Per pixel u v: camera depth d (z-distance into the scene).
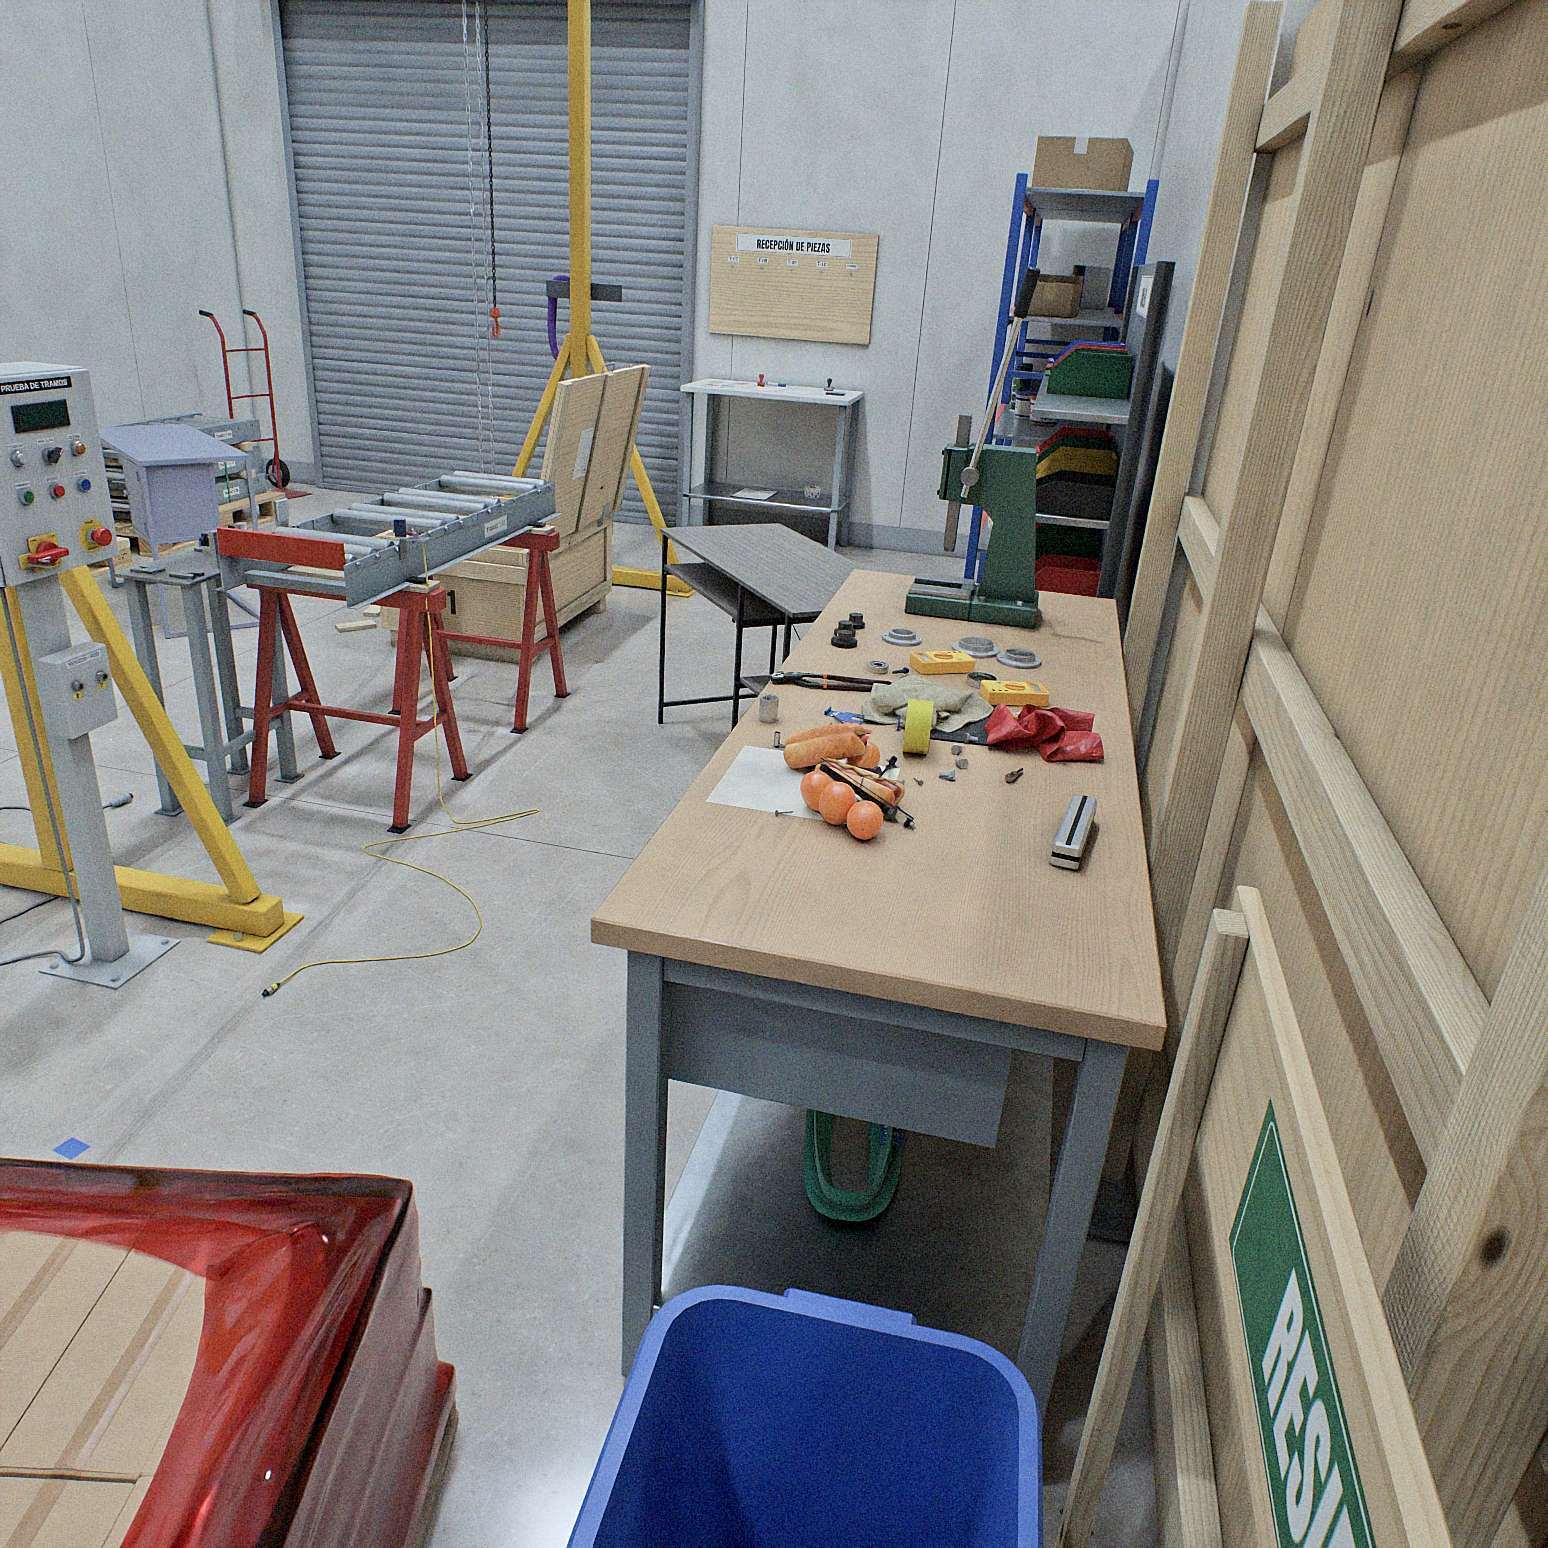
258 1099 2.433
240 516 7.240
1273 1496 0.666
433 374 7.655
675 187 6.881
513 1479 1.719
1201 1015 0.967
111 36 6.521
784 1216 1.982
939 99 6.409
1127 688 3.093
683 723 4.504
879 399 7.092
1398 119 1.557
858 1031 1.623
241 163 7.498
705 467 7.445
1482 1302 0.606
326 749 3.992
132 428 5.458
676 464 7.478
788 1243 1.929
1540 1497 0.710
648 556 6.909
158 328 7.182
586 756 4.160
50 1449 1.207
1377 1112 1.078
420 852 3.444
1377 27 1.442
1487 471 1.051
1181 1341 1.604
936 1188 2.063
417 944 2.998
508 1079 2.537
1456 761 1.019
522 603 4.865
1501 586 0.980
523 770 4.019
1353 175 1.506
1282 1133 0.760
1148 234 4.183
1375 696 1.274
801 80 6.538
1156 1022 1.364
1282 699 1.505
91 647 2.561
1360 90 1.470
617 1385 1.871
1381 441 1.403
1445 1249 0.622
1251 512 1.689
